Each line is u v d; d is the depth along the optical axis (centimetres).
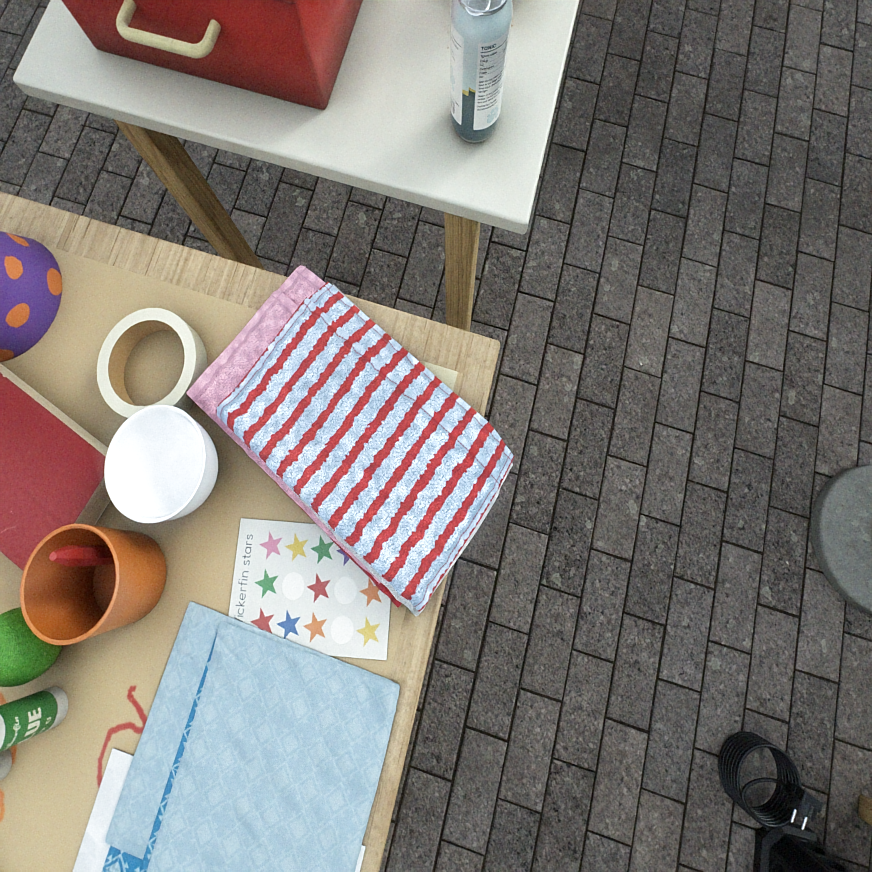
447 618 111.4
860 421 119.6
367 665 43.9
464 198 50.3
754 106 135.8
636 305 125.1
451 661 109.8
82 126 136.4
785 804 99.5
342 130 51.9
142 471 44.9
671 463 117.4
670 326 124.2
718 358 122.2
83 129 136.7
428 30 54.3
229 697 43.1
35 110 137.7
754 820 103.3
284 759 42.1
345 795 41.6
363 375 45.6
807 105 135.7
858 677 108.3
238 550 45.7
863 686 108.0
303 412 45.0
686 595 111.9
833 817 103.2
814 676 108.9
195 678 43.6
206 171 133.3
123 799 41.7
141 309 50.4
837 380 121.0
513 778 105.2
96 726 43.1
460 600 112.1
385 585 43.4
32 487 44.5
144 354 49.5
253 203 131.3
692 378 121.4
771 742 106.1
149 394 48.7
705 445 118.2
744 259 127.2
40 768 42.5
